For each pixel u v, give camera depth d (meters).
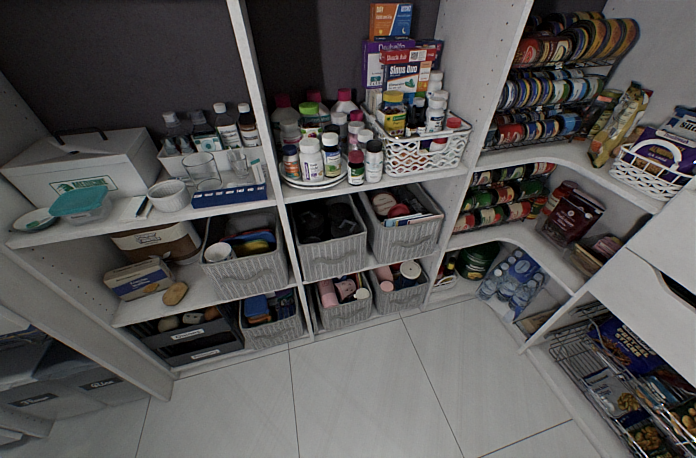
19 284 0.628
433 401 1.123
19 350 0.888
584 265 0.979
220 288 0.870
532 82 0.764
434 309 1.443
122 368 0.896
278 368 1.222
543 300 1.378
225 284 0.863
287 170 0.736
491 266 1.546
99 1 0.629
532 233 1.165
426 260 1.246
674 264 0.651
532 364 1.229
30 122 0.713
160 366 1.082
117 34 0.673
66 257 0.743
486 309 1.440
